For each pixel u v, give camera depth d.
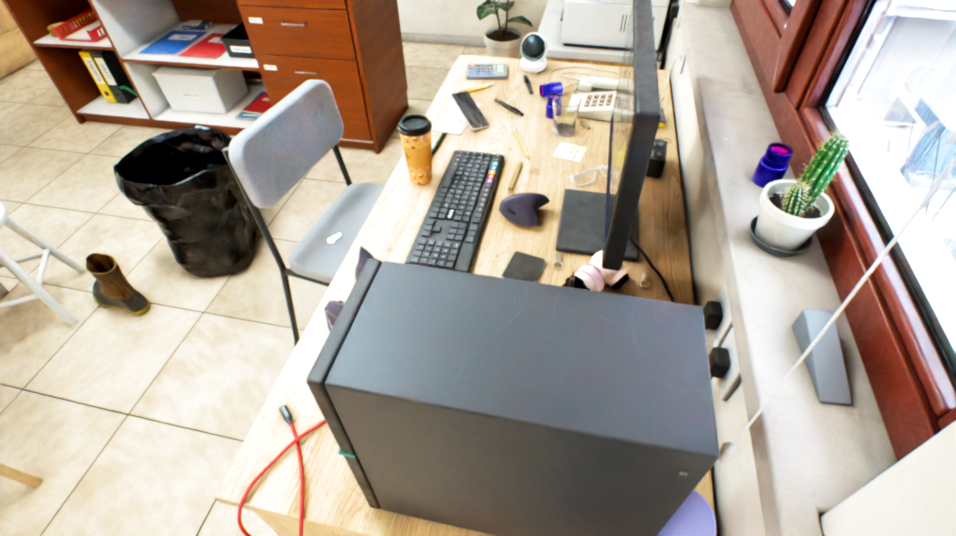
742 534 0.643
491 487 0.572
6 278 2.113
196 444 1.585
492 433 0.473
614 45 1.866
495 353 0.495
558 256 1.088
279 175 1.404
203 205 1.890
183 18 2.948
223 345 1.852
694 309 0.529
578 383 0.470
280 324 1.915
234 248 2.049
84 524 1.417
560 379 0.474
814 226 0.665
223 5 2.838
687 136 1.316
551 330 0.513
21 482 1.456
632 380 0.471
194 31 2.834
